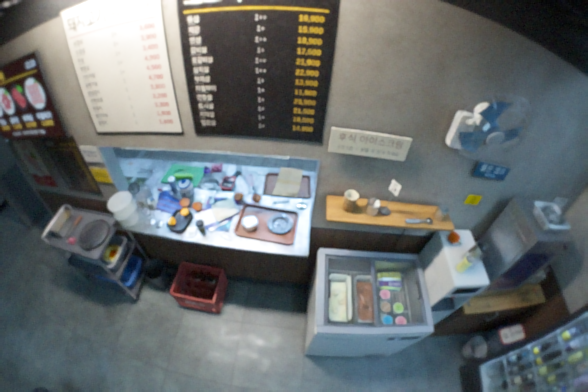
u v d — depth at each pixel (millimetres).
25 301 1822
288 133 1240
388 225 1369
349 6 794
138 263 2178
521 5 603
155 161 2418
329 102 1105
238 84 1072
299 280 2345
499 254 1341
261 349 1984
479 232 1654
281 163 3844
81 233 1695
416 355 1932
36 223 2645
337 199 1483
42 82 962
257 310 2250
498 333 1645
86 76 1022
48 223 2681
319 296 1521
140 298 2191
